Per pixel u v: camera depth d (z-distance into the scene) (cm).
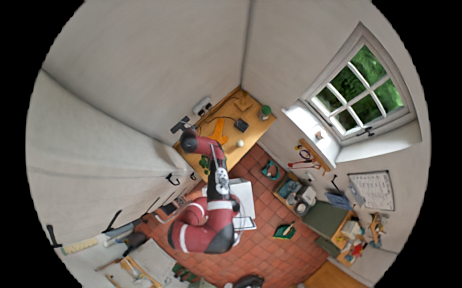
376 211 47.6
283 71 62.3
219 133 101.6
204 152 55.6
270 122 104.7
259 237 161.8
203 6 25.8
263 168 182.5
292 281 131.1
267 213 170.5
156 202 71.3
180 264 147.1
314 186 142.2
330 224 100.6
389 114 27.6
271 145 162.0
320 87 66.8
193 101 75.0
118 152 26.1
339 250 89.6
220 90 90.3
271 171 184.1
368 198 55.5
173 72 45.6
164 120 65.6
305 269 137.9
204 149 54.7
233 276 142.7
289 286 126.3
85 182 13.6
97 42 11.3
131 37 19.7
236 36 52.4
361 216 74.7
